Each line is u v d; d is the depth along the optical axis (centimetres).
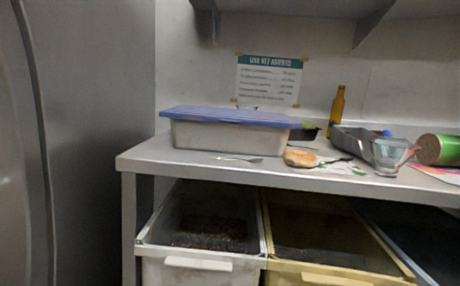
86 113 66.9
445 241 101.5
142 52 98.0
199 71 116.5
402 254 71.6
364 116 115.9
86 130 67.6
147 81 105.2
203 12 110.6
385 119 115.6
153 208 129.0
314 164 66.5
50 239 60.3
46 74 53.1
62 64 57.1
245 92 117.0
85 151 68.0
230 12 109.8
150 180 120.1
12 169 50.3
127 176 66.1
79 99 63.7
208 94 118.7
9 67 46.4
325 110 116.5
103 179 78.4
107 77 75.3
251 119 69.9
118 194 89.3
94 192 74.3
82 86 64.4
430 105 113.0
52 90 54.9
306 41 110.3
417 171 72.6
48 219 59.1
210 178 62.4
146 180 114.9
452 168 77.9
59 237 61.8
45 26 52.5
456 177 69.1
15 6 48.6
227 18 110.4
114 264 92.2
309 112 117.3
